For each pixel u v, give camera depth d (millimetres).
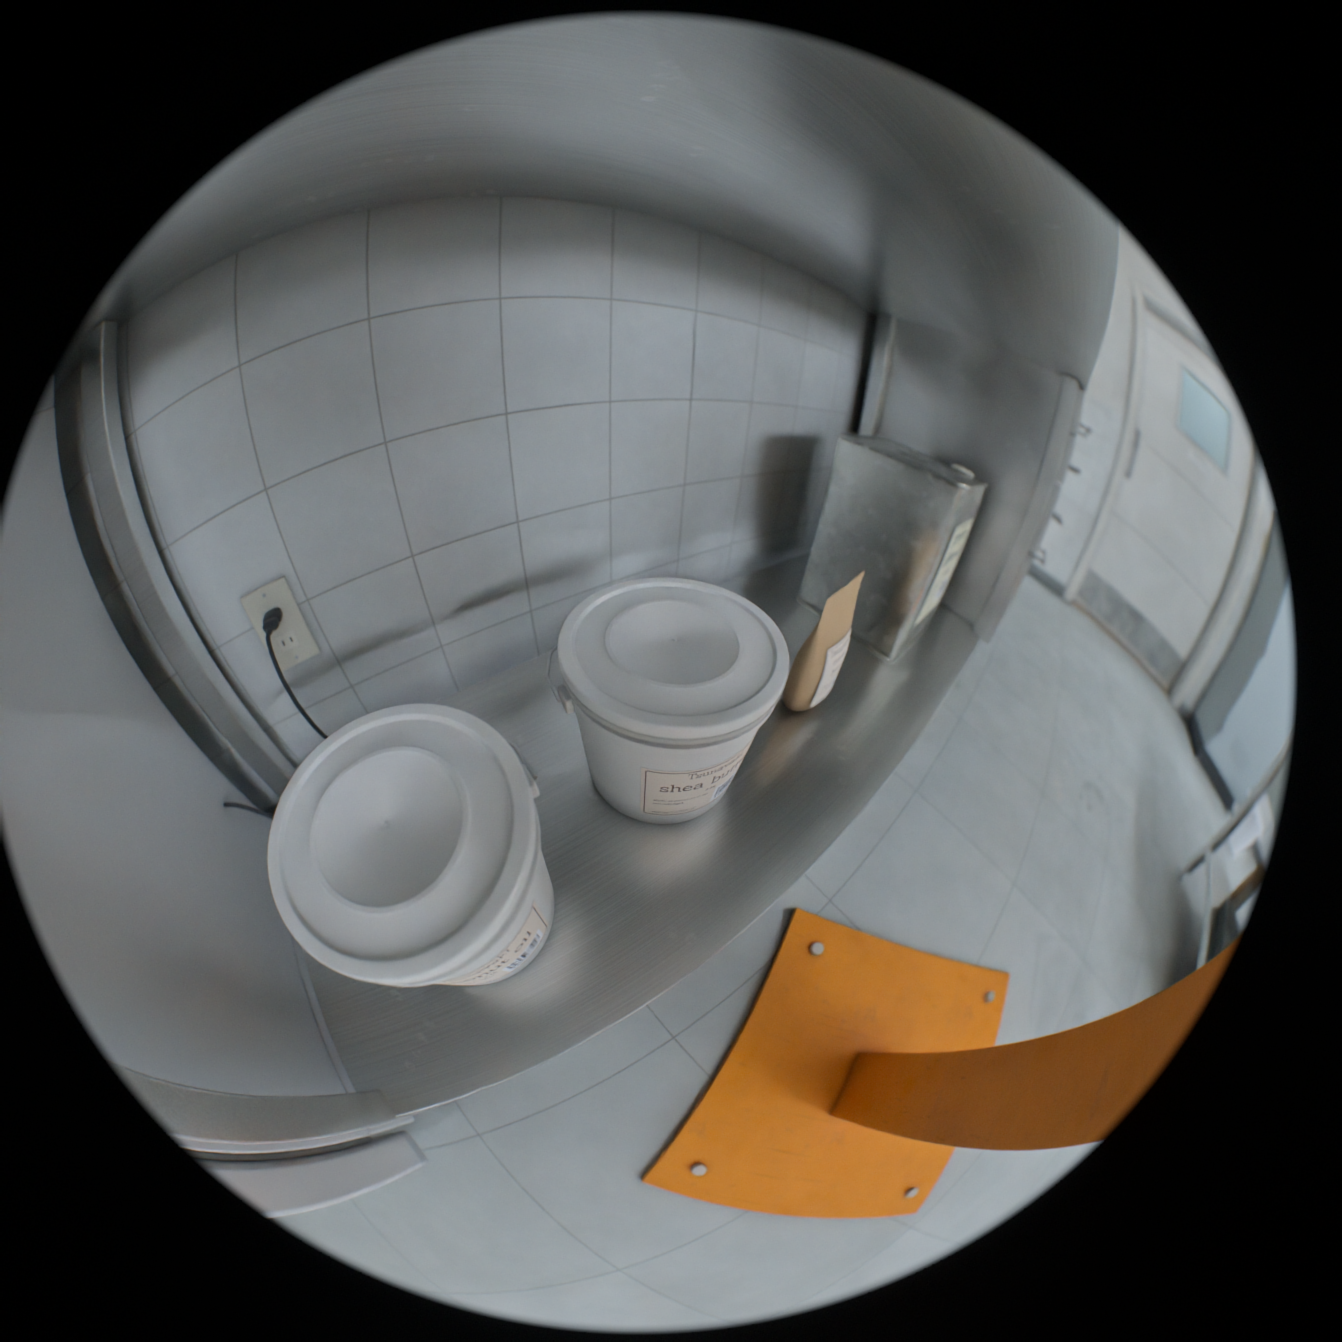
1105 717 740
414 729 280
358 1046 210
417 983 168
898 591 579
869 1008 357
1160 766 541
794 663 518
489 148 104
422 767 256
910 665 647
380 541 407
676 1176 203
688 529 713
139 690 178
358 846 206
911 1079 191
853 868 532
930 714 558
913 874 511
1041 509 494
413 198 153
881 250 253
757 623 390
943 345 514
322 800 224
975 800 599
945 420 617
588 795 460
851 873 526
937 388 590
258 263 105
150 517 177
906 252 228
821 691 524
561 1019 275
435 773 254
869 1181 139
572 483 524
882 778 474
